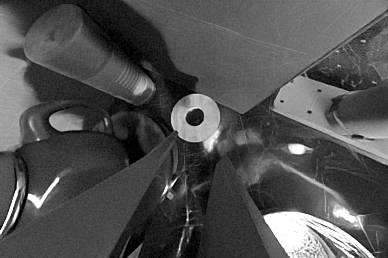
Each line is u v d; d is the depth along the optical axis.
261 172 0.128
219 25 0.054
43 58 0.074
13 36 0.090
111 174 0.070
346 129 0.107
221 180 0.055
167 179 0.102
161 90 0.182
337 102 0.117
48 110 0.064
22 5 0.087
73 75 0.092
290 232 0.110
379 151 0.105
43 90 0.118
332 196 0.112
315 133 0.127
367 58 0.136
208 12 0.051
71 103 0.076
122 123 0.126
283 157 0.127
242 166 0.133
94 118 0.181
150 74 0.195
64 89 0.132
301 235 0.108
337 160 0.118
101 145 0.073
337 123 0.110
